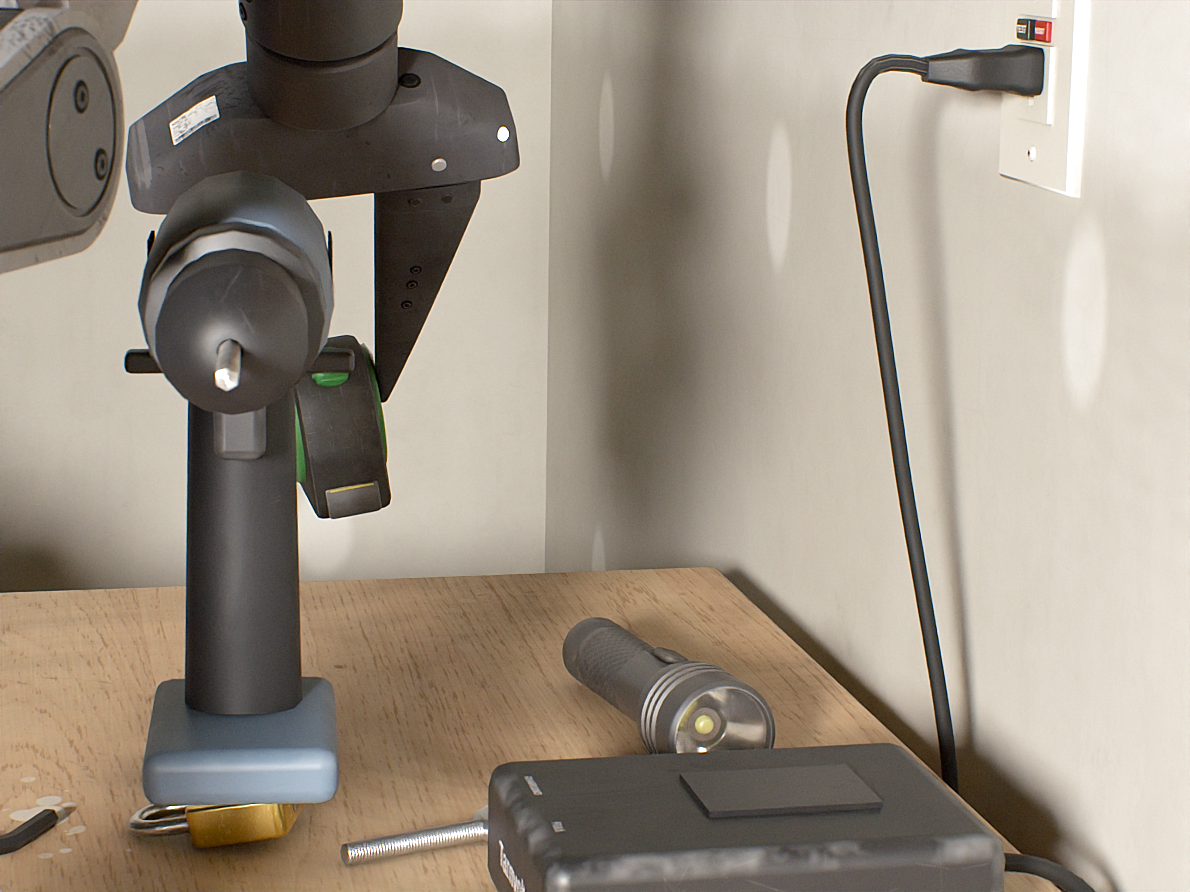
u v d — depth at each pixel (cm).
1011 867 93.0
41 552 195.1
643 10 167.8
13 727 112.8
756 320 144.7
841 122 129.3
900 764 94.2
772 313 141.6
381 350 113.0
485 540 201.8
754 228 144.6
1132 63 96.1
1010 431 108.7
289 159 102.3
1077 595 102.4
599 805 89.4
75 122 68.5
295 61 98.5
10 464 193.4
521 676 121.3
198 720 87.6
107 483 195.1
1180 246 92.6
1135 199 96.2
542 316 199.4
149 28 189.6
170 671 121.2
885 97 122.8
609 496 180.9
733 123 148.1
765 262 142.7
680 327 160.8
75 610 131.2
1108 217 98.6
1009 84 102.5
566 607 133.2
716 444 153.4
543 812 88.7
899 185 121.2
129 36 189.4
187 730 86.5
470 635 127.9
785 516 140.3
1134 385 96.7
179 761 84.2
